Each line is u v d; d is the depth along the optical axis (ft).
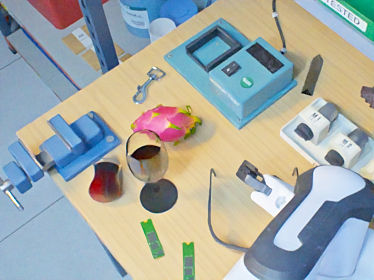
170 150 3.830
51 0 5.693
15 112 7.514
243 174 3.136
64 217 6.726
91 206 3.617
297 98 4.049
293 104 4.022
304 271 1.743
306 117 3.716
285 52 4.248
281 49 4.243
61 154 3.623
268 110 3.996
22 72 7.863
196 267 3.405
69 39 6.006
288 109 4.000
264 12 4.484
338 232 2.030
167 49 4.291
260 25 4.413
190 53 4.165
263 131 3.905
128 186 3.690
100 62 4.489
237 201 3.631
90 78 5.773
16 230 6.647
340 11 3.364
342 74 4.160
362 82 4.121
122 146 3.848
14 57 8.002
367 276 2.295
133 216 3.580
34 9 6.276
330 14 3.408
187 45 4.134
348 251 2.216
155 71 4.182
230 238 3.500
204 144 3.853
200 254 3.448
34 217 6.732
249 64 3.887
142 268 3.404
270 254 1.749
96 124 3.752
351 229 2.173
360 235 2.228
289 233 1.864
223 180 3.710
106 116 3.976
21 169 3.597
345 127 3.904
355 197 2.158
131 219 3.569
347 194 2.160
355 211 2.136
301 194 2.107
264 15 4.468
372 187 3.485
